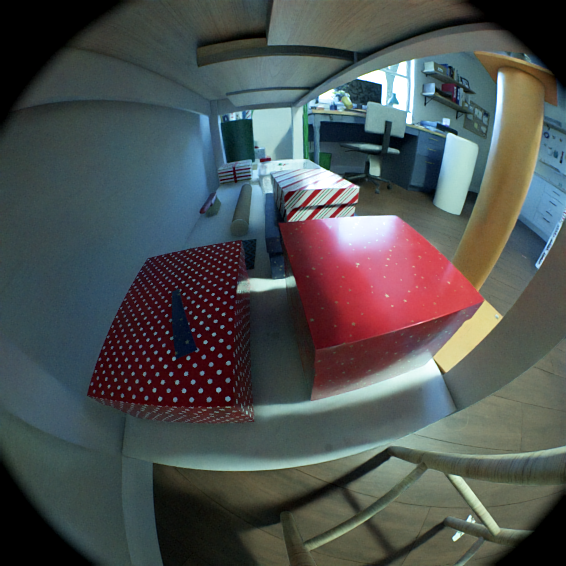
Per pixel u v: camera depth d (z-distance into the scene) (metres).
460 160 1.095
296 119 1.118
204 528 0.218
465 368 0.209
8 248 0.082
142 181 0.496
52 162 0.138
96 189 0.293
